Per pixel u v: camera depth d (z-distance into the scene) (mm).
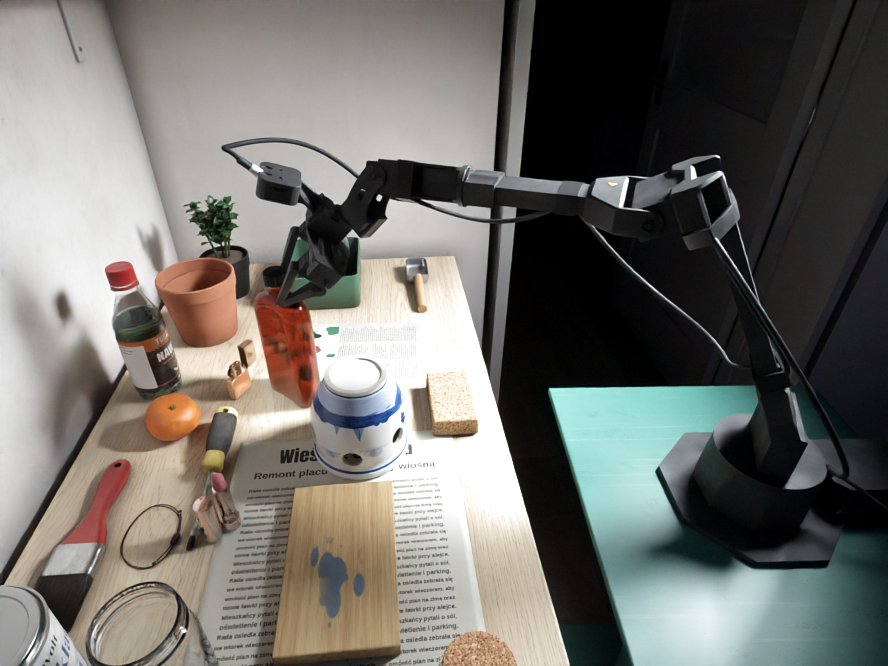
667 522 680
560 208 580
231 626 556
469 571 606
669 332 2164
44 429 709
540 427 2007
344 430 666
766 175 1577
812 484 626
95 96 882
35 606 449
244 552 624
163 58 984
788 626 576
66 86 800
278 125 1066
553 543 1614
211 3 945
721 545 652
